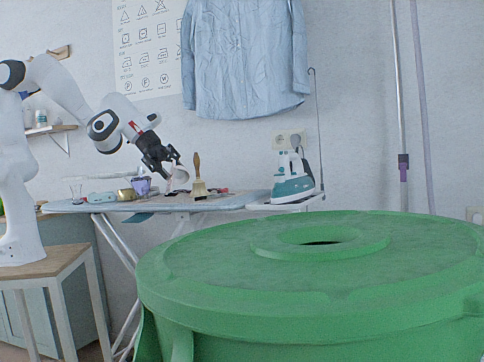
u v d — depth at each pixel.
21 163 1.317
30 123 2.161
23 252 1.336
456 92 1.412
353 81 1.547
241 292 0.536
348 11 1.499
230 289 0.547
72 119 2.125
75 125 2.095
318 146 1.648
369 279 0.566
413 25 1.297
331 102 1.595
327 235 0.865
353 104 1.565
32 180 2.346
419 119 1.482
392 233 0.819
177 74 1.825
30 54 2.182
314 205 1.701
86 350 2.216
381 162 1.567
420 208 1.542
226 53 1.606
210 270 0.667
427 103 1.460
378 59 1.495
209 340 0.542
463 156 1.447
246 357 0.519
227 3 1.565
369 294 0.502
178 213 1.442
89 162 2.128
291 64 1.539
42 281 1.222
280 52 1.527
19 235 1.336
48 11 2.073
